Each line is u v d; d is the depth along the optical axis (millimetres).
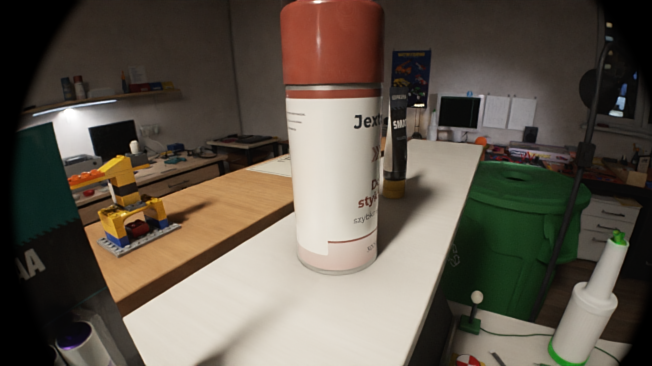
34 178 70
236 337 153
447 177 406
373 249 214
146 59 2359
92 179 210
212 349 145
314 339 152
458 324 697
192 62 2763
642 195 1599
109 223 229
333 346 148
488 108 2643
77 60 1871
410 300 179
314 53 151
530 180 1359
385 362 138
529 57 2334
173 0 2432
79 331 79
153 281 200
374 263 217
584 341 512
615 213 1765
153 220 268
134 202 244
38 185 72
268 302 179
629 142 2132
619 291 1717
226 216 298
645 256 1683
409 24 2728
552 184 1305
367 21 149
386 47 2917
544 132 2480
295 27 151
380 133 187
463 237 1389
